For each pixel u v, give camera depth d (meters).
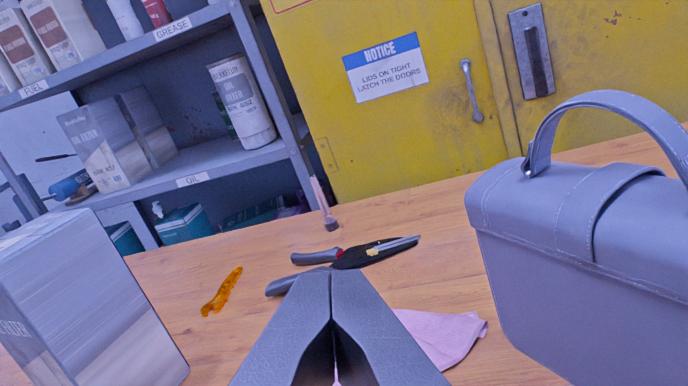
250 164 1.231
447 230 0.760
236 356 0.645
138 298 0.590
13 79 1.359
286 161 1.705
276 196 1.784
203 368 0.646
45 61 1.299
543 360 0.449
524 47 0.903
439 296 0.610
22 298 0.479
